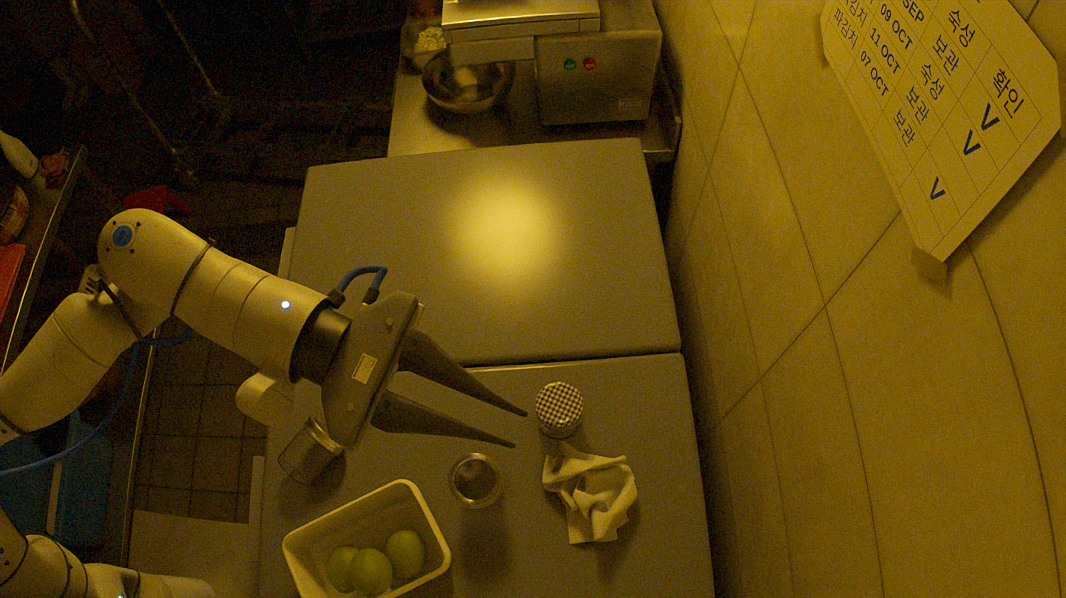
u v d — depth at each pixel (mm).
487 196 1074
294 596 752
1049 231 259
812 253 624
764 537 792
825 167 571
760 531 811
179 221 2334
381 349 422
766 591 768
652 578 741
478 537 787
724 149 909
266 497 828
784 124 663
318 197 1105
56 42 2676
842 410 562
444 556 701
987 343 327
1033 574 252
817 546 607
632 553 761
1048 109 241
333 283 1007
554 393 797
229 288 404
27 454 1494
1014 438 293
